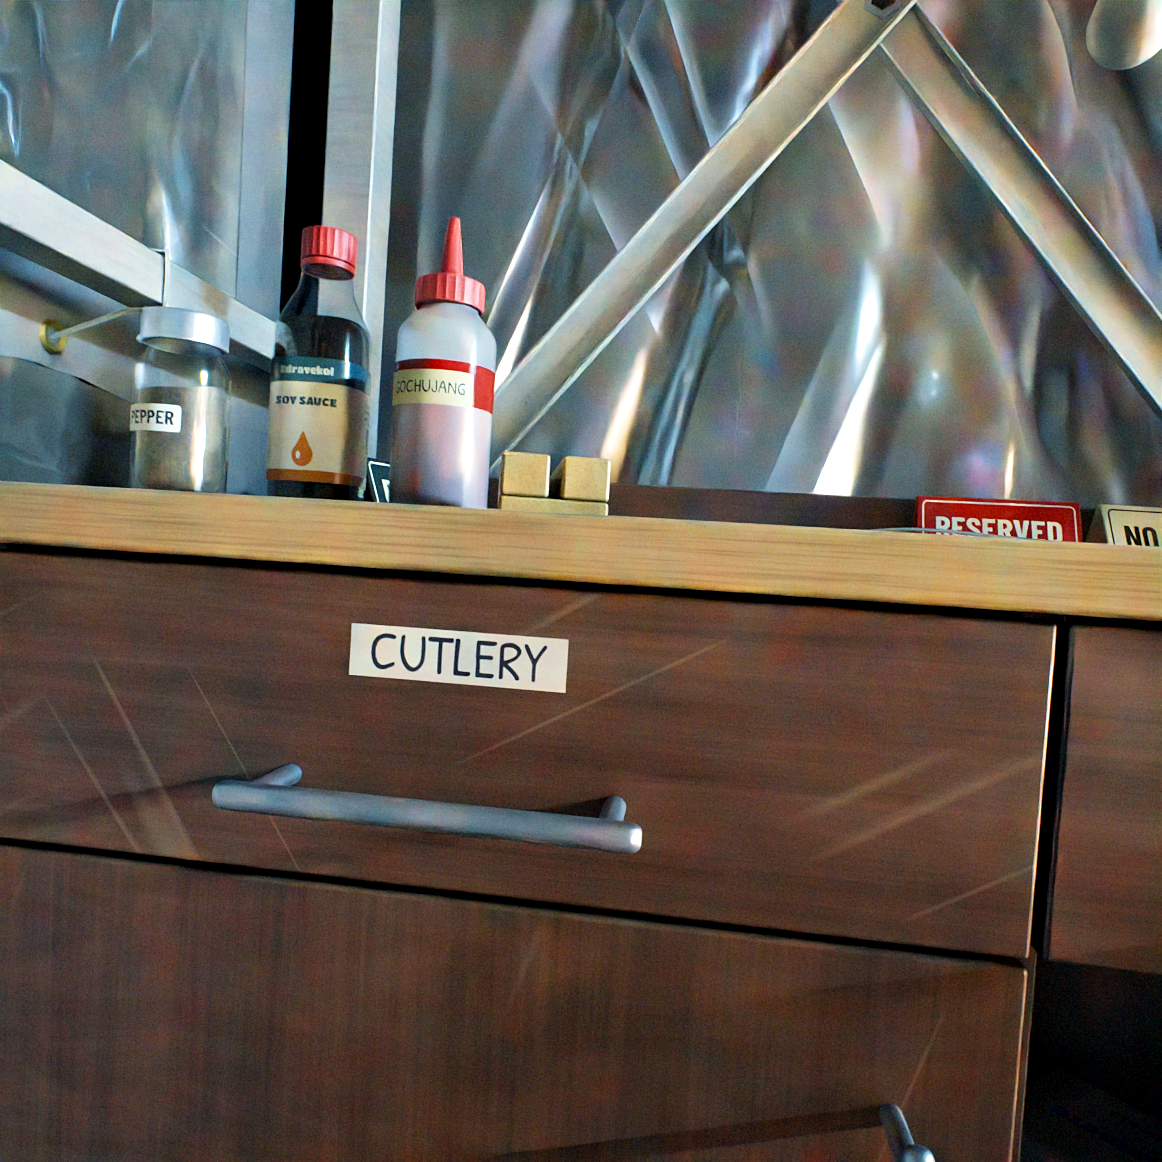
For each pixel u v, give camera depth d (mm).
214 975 332
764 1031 304
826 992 301
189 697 330
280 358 517
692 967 307
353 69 787
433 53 2278
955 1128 296
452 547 308
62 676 337
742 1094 306
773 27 1082
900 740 295
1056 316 1047
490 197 2268
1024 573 283
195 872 332
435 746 318
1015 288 1053
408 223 2300
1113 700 286
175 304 525
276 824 327
